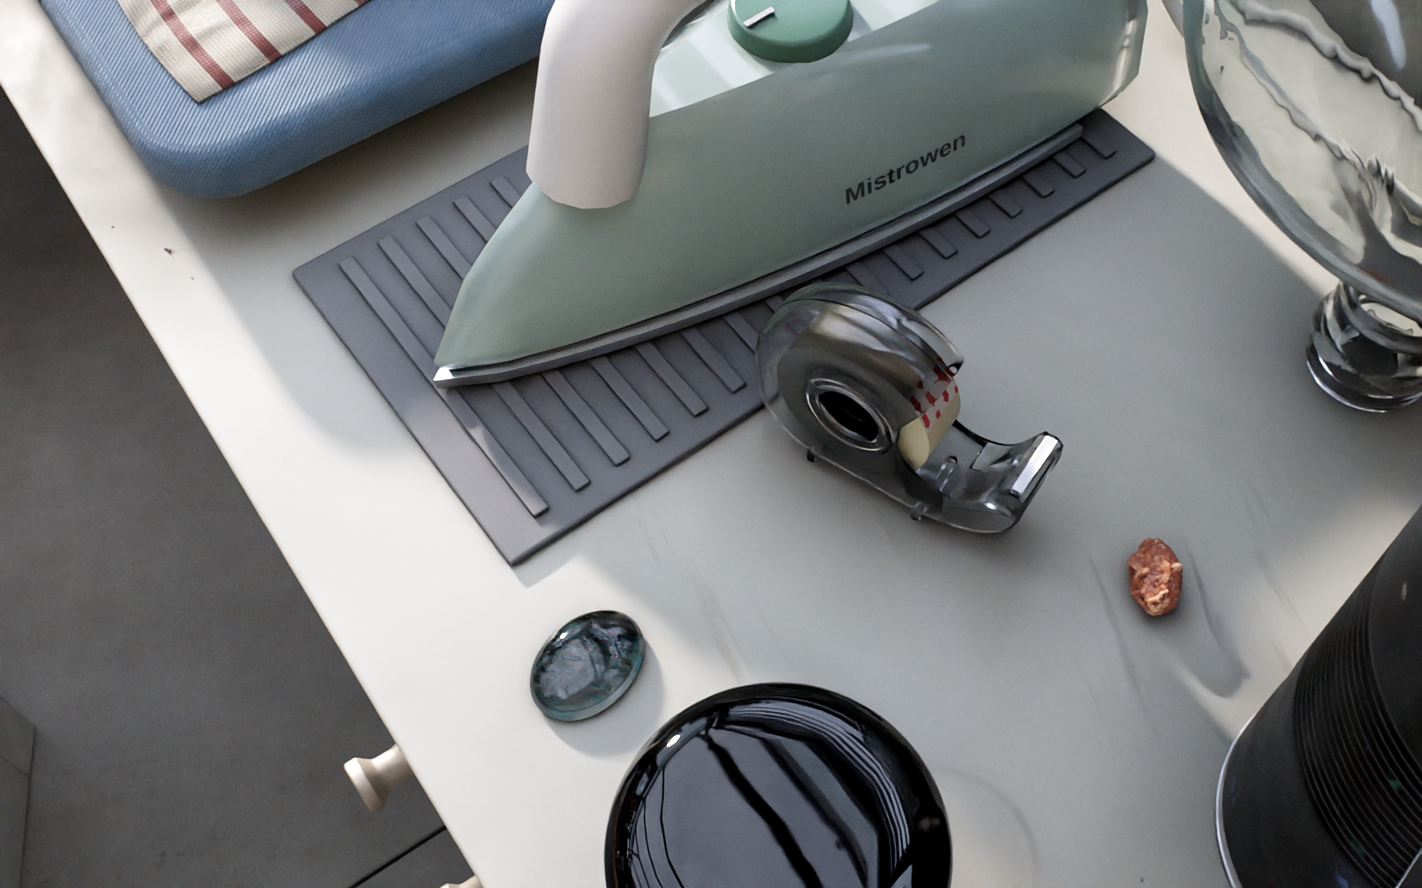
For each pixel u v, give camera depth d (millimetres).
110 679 1354
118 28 528
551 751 433
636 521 473
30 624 1384
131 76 515
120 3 533
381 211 543
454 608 457
